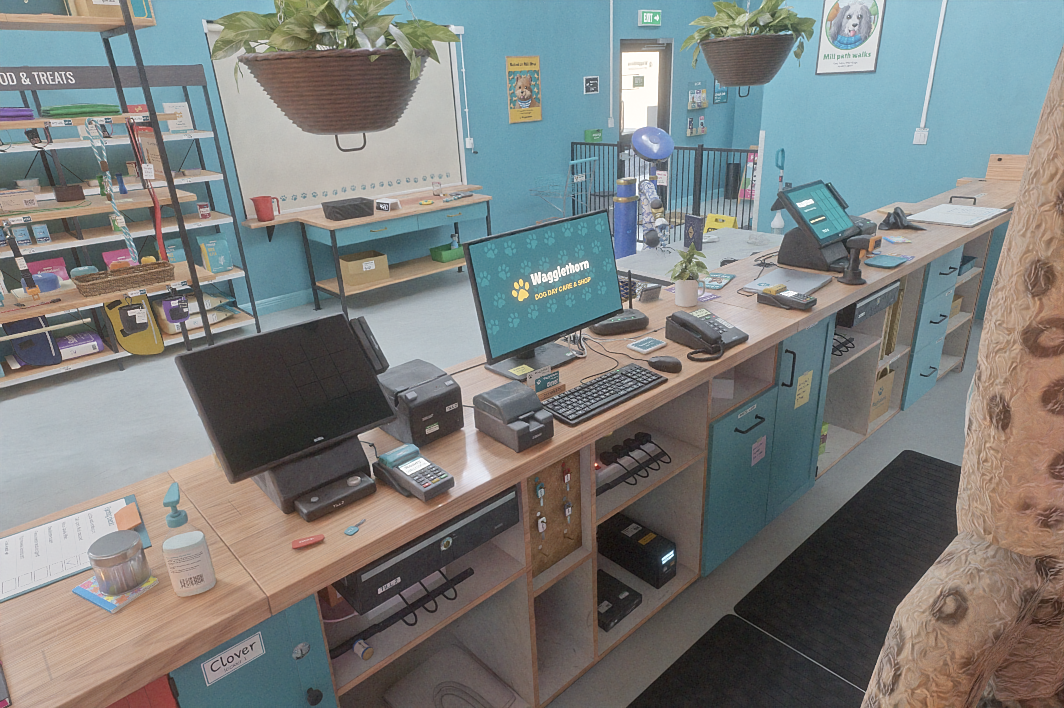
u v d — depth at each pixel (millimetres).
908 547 2590
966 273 3686
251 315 5223
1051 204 123
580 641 2069
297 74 1226
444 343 4839
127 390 4323
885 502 2854
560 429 1648
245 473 1283
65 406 4144
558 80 7187
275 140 5432
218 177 4733
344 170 5881
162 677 1110
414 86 1376
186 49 4822
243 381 1362
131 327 3109
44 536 1342
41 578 1226
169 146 4898
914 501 2853
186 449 3574
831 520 2766
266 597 1157
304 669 1298
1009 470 141
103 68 4142
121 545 1161
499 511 1501
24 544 1322
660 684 2065
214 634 1108
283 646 1253
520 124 6990
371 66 1238
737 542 2480
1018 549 148
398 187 6273
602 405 1729
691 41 2541
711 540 2333
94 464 3477
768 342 2168
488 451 1566
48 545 1314
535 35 6837
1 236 4176
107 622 1121
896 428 3440
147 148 3286
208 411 1305
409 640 1501
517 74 6796
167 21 4707
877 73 4936
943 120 4719
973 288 3820
